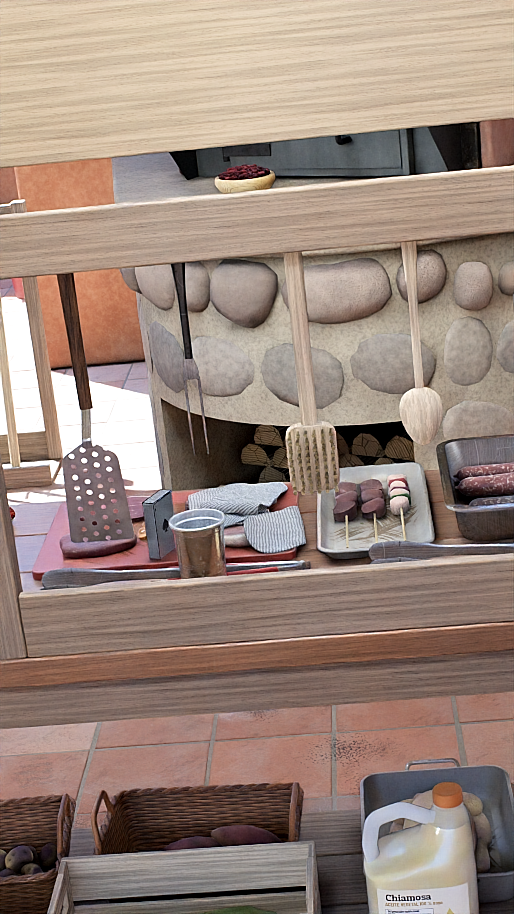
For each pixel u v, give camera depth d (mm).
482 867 2650
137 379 6706
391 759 3599
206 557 2271
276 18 1964
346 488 2644
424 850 2388
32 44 1986
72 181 6702
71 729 3886
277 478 4588
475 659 2217
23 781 3674
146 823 2877
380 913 2403
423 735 3686
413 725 3734
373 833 2411
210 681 2245
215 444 4544
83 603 2182
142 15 1969
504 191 2021
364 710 3824
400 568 2147
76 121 2014
